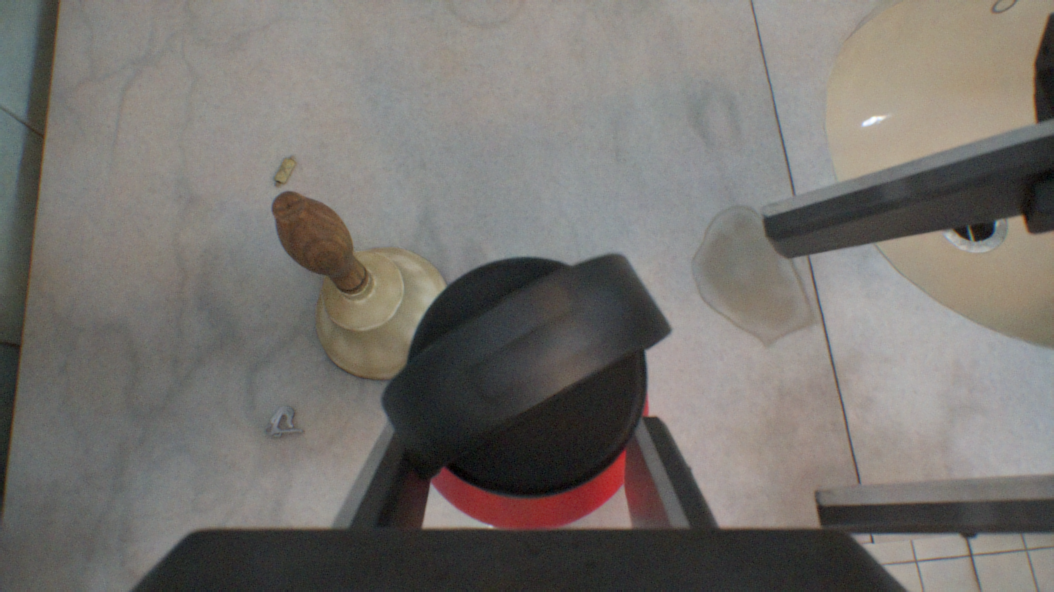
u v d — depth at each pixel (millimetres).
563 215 401
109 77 429
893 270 391
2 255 401
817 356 377
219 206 404
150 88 427
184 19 441
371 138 416
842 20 438
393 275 334
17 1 434
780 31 436
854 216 141
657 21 438
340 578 79
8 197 410
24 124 433
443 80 427
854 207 140
